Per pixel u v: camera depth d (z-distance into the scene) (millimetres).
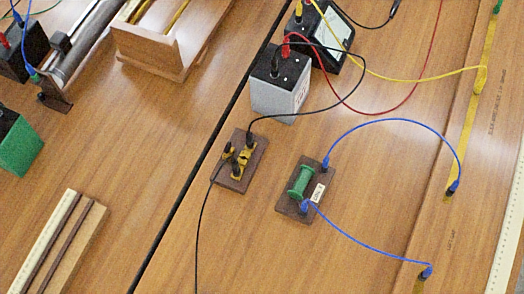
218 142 863
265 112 869
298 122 874
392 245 771
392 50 937
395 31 957
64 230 777
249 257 772
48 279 736
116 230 798
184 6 871
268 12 987
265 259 770
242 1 1003
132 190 829
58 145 872
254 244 781
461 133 818
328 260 765
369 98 891
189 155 854
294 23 868
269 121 877
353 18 974
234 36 963
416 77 908
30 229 803
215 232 792
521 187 769
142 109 898
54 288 735
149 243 787
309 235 784
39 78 839
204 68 932
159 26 946
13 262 777
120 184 834
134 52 891
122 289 755
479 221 751
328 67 900
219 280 758
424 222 754
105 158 857
